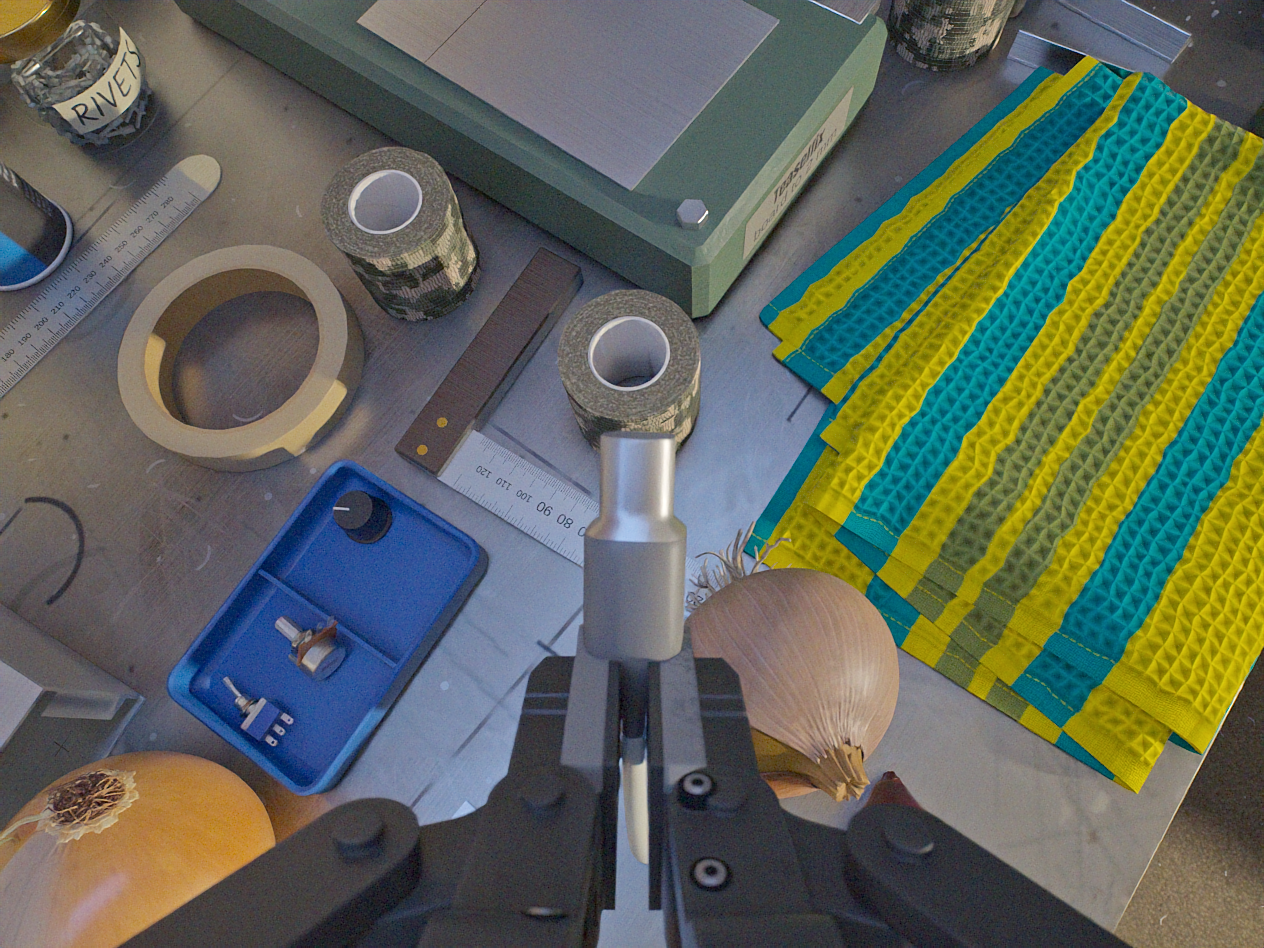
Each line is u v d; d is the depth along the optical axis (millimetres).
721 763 106
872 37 347
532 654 327
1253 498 304
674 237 323
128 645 341
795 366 351
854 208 378
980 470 316
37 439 373
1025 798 299
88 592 349
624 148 334
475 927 71
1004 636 309
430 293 358
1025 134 372
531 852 85
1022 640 307
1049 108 373
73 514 360
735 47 345
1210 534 302
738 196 326
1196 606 293
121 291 394
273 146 413
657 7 355
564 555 334
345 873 82
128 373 358
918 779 303
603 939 295
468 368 354
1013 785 300
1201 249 337
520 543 342
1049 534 306
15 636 319
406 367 370
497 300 377
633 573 118
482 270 383
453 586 320
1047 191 355
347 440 362
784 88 340
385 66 359
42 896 238
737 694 121
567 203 345
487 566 340
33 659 305
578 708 110
